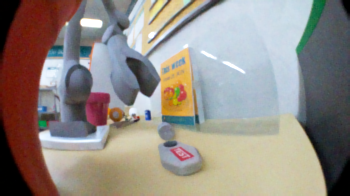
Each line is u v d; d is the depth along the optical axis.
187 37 0.392
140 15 0.826
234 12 0.241
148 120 0.426
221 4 0.269
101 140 0.122
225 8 0.261
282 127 0.105
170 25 0.449
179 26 0.411
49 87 1.232
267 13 0.169
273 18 0.160
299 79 0.132
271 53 0.183
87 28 1.895
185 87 0.275
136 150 0.129
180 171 0.069
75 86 0.122
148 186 0.056
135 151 0.125
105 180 0.052
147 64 0.226
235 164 0.072
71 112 0.124
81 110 0.147
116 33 0.261
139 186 0.055
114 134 0.211
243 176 0.052
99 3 1.357
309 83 0.092
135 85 0.179
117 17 0.263
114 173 0.067
